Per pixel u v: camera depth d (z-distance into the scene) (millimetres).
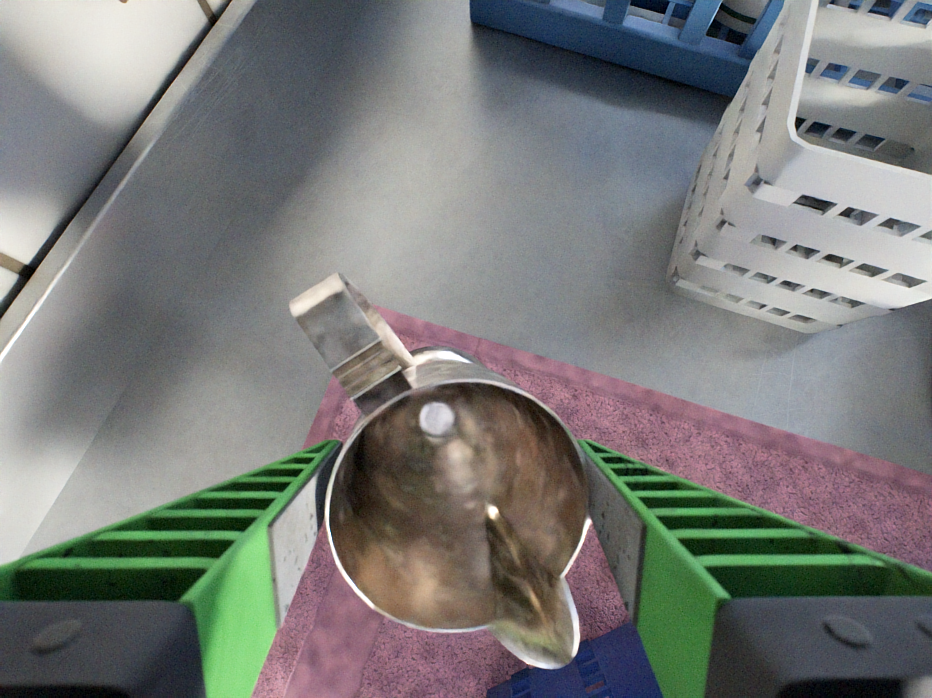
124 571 71
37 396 227
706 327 277
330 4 316
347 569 115
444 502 175
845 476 248
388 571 132
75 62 204
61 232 226
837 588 73
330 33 327
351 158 316
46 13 188
